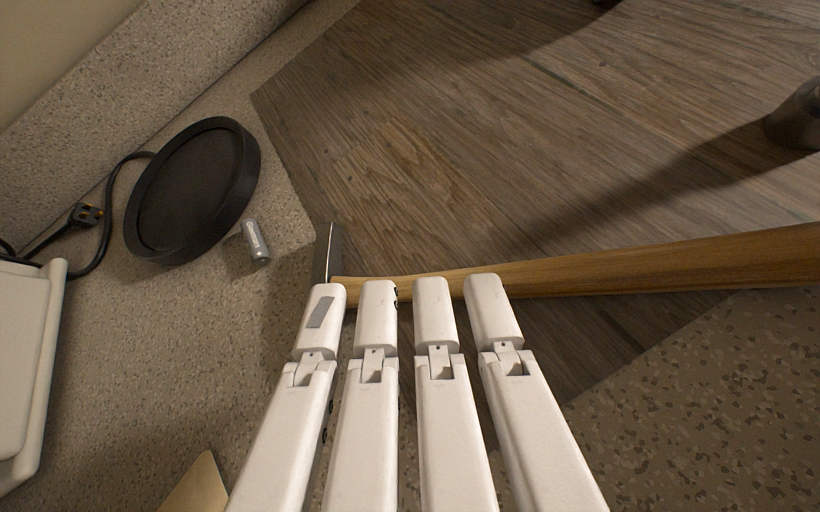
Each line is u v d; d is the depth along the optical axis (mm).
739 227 145
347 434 66
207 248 284
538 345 158
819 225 121
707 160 160
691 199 156
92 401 272
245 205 288
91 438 255
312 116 304
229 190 286
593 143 187
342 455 62
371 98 280
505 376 75
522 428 64
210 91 413
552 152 194
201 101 412
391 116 262
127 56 353
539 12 242
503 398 70
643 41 199
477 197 202
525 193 191
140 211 333
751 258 124
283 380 80
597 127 189
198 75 400
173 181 330
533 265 156
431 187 219
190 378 239
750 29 177
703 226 150
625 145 179
